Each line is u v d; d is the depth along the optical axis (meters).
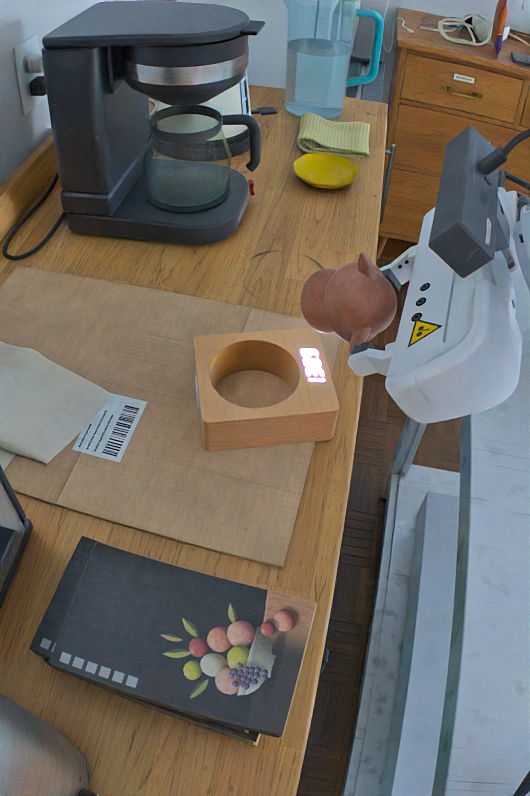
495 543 0.657
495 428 0.761
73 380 0.627
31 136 0.866
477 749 0.509
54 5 0.801
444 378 0.352
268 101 1.105
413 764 0.959
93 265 0.765
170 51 0.593
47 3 0.780
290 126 1.034
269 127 1.028
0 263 0.768
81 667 0.411
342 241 0.813
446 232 0.317
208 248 0.792
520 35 1.771
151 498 0.553
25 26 0.746
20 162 0.856
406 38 1.584
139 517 0.540
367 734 1.087
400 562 1.333
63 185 0.744
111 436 0.594
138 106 0.764
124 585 0.451
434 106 1.719
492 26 1.583
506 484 0.707
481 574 0.632
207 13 0.636
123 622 0.434
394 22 1.769
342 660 1.332
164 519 0.540
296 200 0.873
